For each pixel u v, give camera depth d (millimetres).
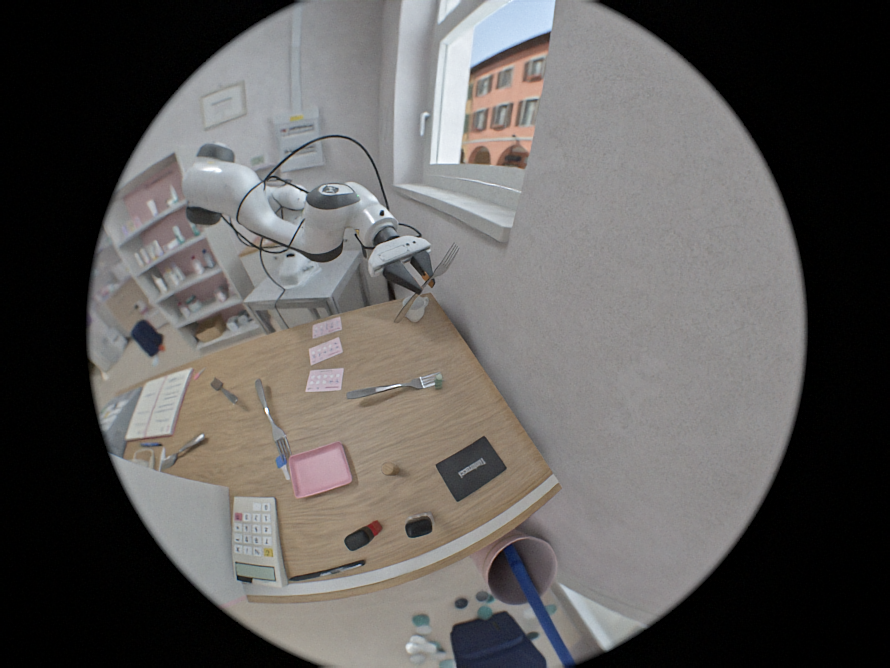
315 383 344
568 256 214
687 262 90
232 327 1125
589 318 211
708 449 71
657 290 124
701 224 67
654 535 97
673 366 118
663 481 113
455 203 408
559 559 307
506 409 351
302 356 386
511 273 326
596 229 167
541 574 272
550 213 215
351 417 310
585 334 222
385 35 334
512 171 398
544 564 297
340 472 236
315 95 544
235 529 103
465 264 462
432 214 548
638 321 151
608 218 149
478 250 396
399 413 329
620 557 136
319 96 562
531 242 263
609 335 189
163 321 1037
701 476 70
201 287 877
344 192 284
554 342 277
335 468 239
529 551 391
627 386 173
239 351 360
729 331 62
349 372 377
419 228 686
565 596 257
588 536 221
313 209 260
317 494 203
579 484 255
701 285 82
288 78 368
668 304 116
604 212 150
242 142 504
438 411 340
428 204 514
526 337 335
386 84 551
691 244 81
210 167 127
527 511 216
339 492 215
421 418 327
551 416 312
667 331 122
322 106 623
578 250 198
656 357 136
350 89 611
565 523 291
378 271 323
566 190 180
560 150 159
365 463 257
